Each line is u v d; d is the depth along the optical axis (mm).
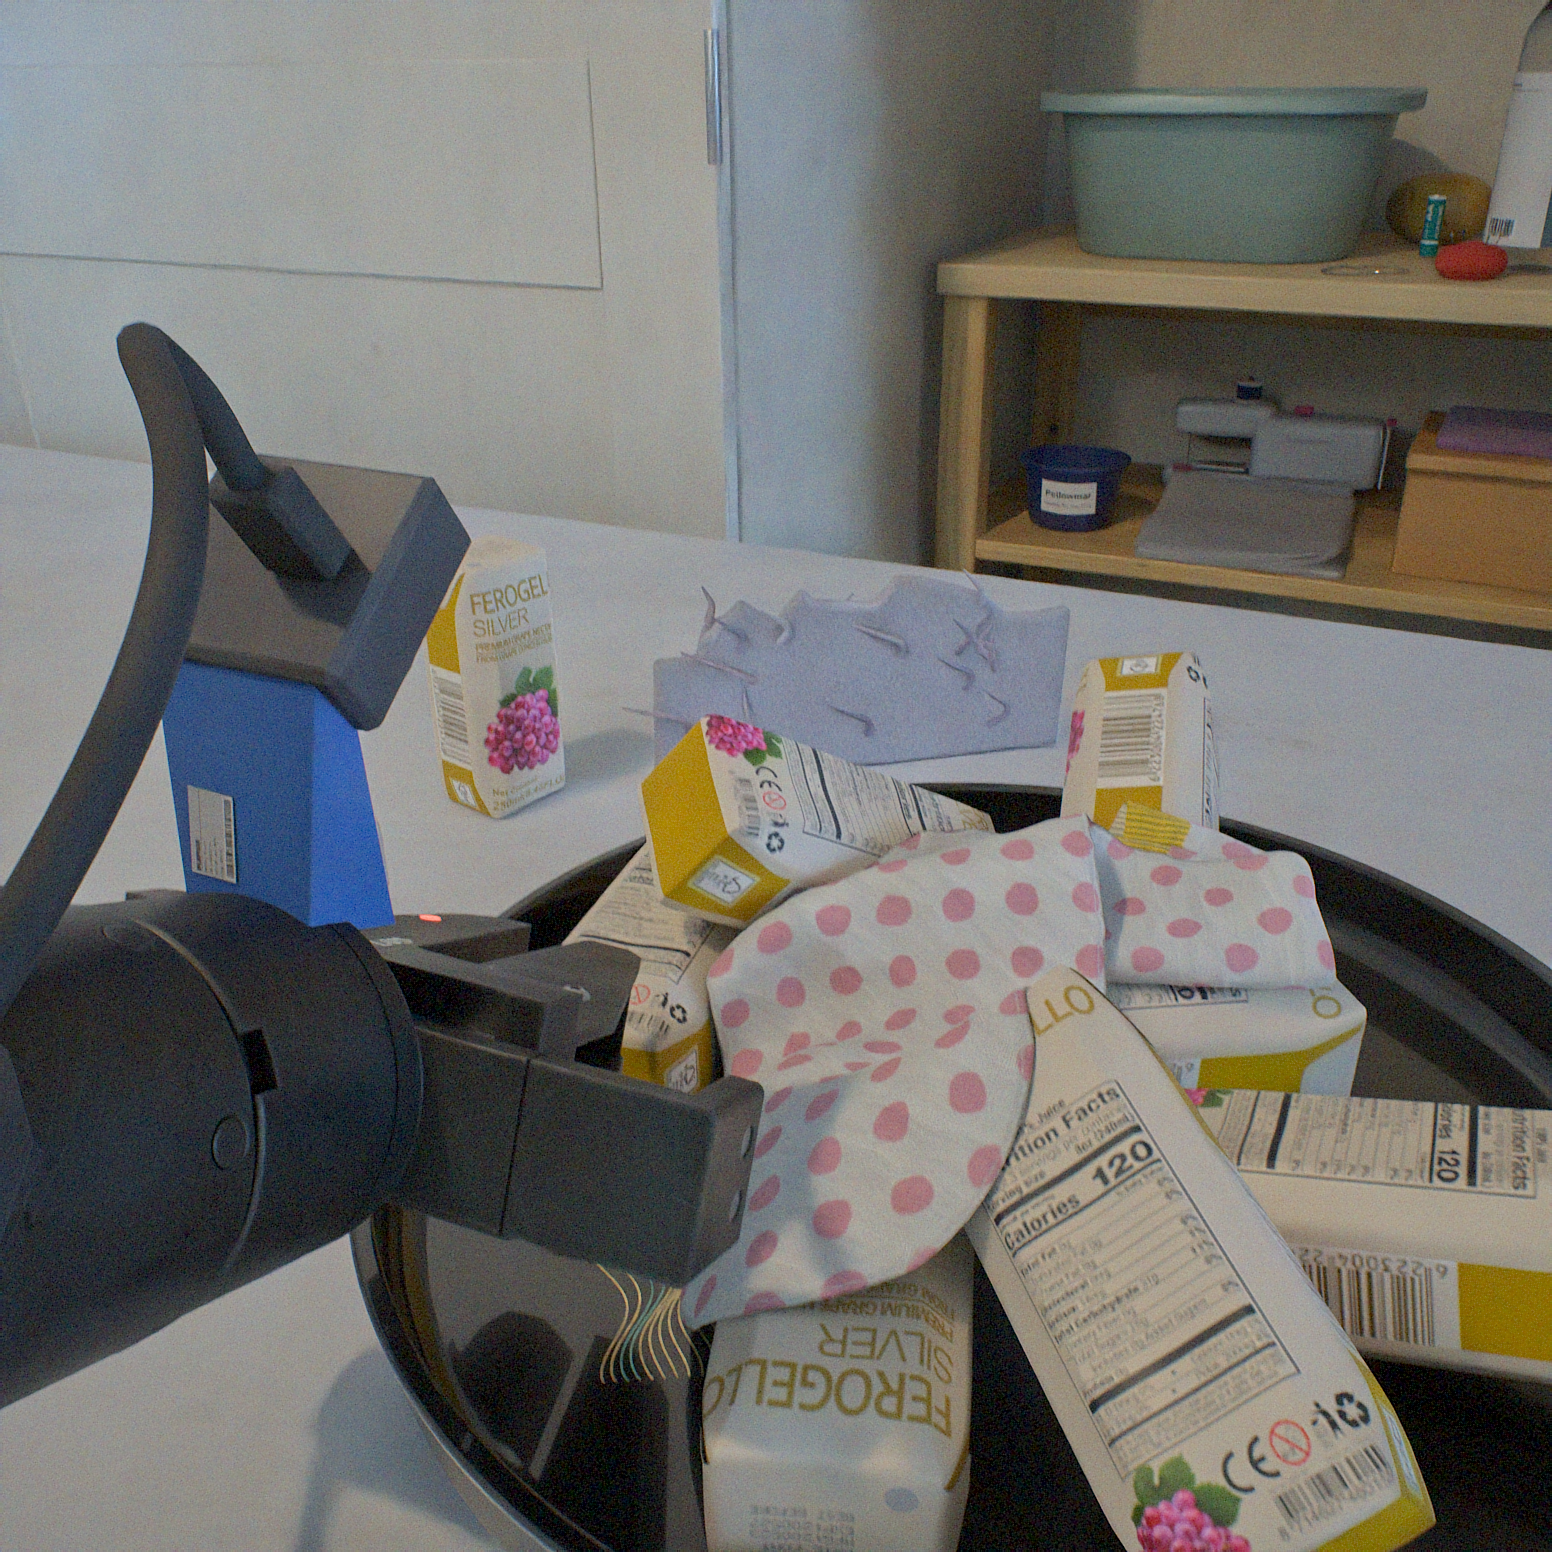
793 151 998
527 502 1084
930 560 1429
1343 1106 288
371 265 1052
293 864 209
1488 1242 252
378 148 1010
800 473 1106
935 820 383
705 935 359
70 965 168
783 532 1097
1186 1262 229
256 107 1039
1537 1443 272
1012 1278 246
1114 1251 236
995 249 1329
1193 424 1487
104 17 1067
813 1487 230
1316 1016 332
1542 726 640
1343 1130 281
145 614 134
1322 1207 266
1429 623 1571
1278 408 1547
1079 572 1715
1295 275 1154
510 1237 225
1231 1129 287
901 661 591
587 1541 230
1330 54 1395
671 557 871
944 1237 248
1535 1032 371
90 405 1237
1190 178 1198
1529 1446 271
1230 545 1296
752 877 342
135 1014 169
